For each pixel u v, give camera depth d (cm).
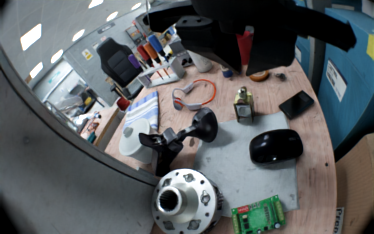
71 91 466.5
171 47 54.7
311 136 17.0
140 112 49.7
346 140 13.0
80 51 250.1
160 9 9.1
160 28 11.6
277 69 31.9
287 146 16.3
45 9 92.8
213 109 34.1
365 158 5.6
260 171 18.8
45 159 7.6
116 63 170.3
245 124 26.5
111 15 491.4
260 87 31.0
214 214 14.1
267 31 6.3
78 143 11.9
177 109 40.1
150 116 43.6
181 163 27.6
